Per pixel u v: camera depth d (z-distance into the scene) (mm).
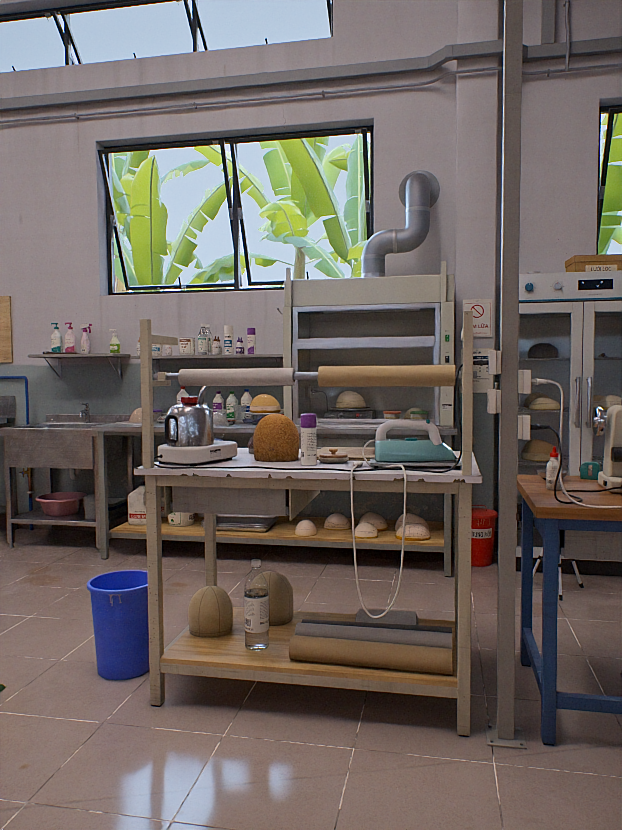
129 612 2534
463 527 2097
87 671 2635
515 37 1977
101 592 2507
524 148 4226
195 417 2344
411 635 2306
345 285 3918
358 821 1743
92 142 4797
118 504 4726
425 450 2240
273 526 4328
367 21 4366
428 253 4383
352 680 2204
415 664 2185
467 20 4132
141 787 1894
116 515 4605
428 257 4384
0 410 5066
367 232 4652
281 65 4495
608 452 2288
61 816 1774
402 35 4328
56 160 4861
